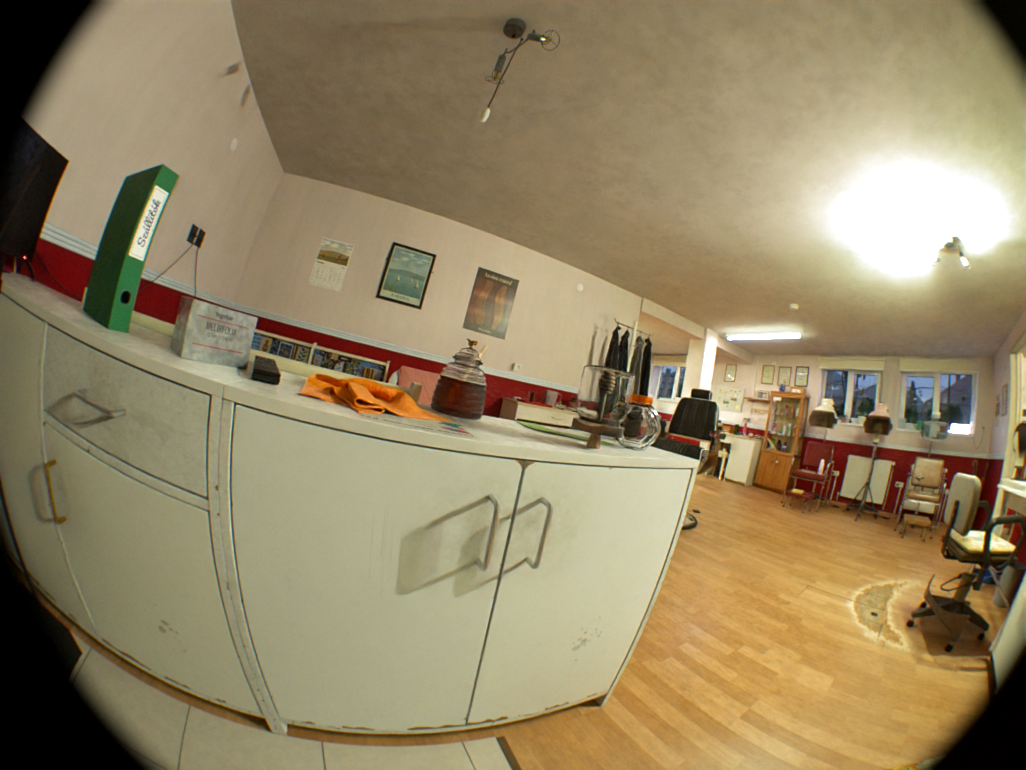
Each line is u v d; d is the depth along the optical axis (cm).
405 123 157.1
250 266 205.3
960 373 187.5
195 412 26.5
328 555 34.1
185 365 28.0
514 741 42.9
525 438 55.5
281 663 27.1
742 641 84.7
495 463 45.4
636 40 85.2
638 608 60.5
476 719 42.2
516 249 317.1
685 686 64.2
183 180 87.2
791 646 73.3
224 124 99.4
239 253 185.5
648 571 61.0
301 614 30.9
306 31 77.5
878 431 247.0
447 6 78.0
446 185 227.0
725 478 460.8
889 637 49.9
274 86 109.5
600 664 56.5
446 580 41.6
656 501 60.6
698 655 80.2
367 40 92.1
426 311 279.4
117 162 35.5
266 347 202.1
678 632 96.4
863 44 37.5
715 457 247.3
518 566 47.0
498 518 42.0
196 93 62.5
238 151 128.2
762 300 293.5
